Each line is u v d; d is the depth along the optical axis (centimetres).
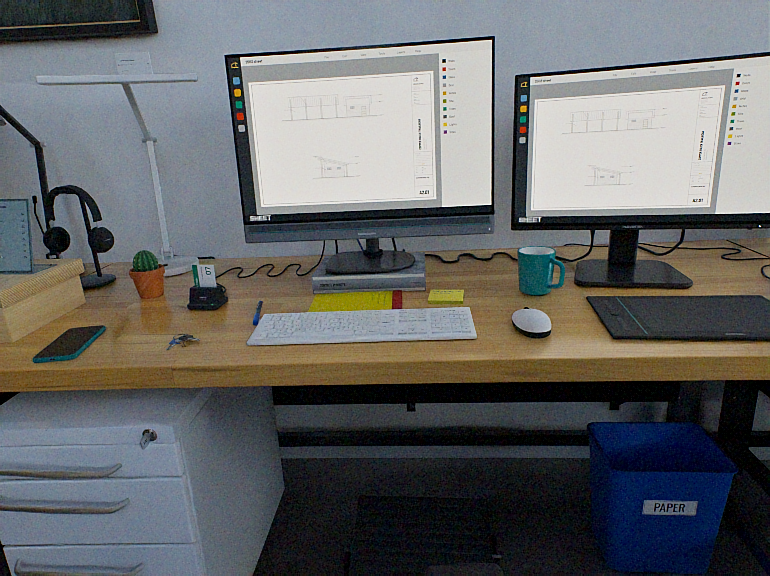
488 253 154.5
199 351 99.0
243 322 112.1
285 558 148.6
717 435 169.9
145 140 157.3
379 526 142.1
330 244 166.9
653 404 176.0
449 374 90.3
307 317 107.6
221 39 150.7
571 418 179.8
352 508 165.6
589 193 121.8
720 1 139.6
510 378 89.7
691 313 101.1
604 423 145.9
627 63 145.3
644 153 117.1
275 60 118.9
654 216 119.7
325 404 167.1
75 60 155.4
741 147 112.6
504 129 152.6
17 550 107.5
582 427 180.6
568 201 123.3
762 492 164.0
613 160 119.0
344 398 166.0
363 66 117.8
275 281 139.6
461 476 177.0
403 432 176.3
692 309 103.0
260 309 117.1
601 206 121.9
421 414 183.5
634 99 115.1
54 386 96.6
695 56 143.8
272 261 159.9
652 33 142.8
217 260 164.8
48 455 99.9
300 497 171.8
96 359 98.3
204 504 108.5
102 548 105.9
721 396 173.4
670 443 145.8
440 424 184.2
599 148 119.0
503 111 151.2
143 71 154.6
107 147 162.5
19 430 98.6
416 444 175.3
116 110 158.9
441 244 164.4
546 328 95.3
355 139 121.5
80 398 108.3
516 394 161.3
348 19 146.7
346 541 153.1
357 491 172.8
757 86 109.4
